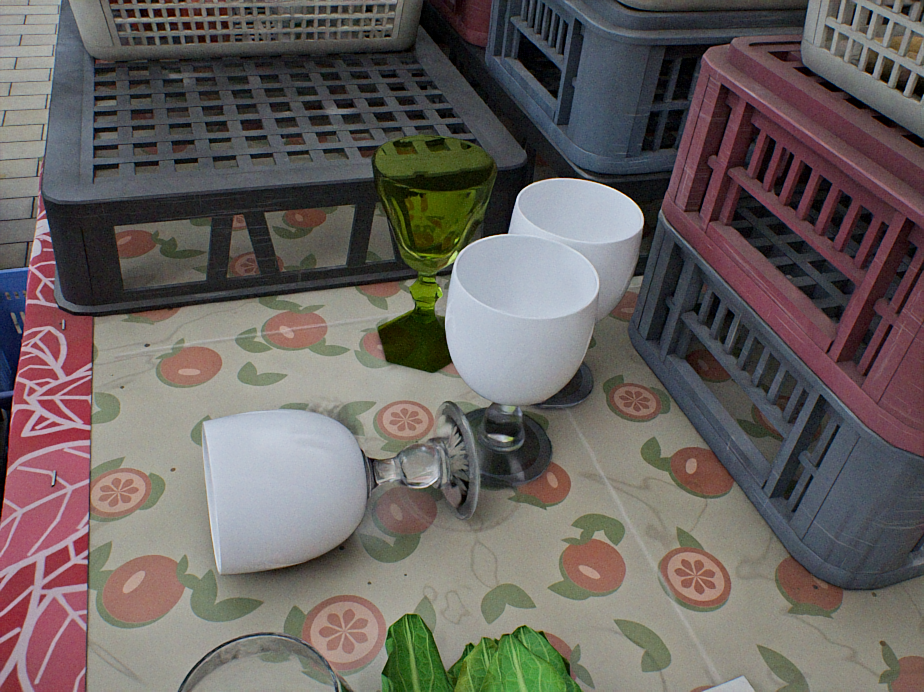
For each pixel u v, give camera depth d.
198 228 0.740
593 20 0.628
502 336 0.444
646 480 0.548
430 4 0.994
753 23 0.646
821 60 0.477
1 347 1.727
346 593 0.462
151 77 0.758
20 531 0.474
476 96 0.786
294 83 0.776
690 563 0.498
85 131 0.664
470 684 0.391
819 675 0.447
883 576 0.485
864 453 0.441
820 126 0.452
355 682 0.422
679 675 0.440
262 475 0.417
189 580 0.460
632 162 0.676
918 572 0.499
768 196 0.492
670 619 0.467
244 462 0.417
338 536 0.444
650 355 0.634
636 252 0.525
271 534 0.419
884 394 0.420
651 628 0.461
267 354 0.614
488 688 0.379
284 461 0.423
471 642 0.445
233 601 0.452
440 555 0.487
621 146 0.665
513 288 0.525
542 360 0.453
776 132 0.479
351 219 0.774
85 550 0.468
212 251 0.636
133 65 0.776
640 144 0.669
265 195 0.623
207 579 0.461
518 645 0.399
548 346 0.447
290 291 0.673
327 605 0.455
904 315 0.401
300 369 0.604
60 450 0.523
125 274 0.677
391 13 0.827
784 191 0.480
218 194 0.610
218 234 0.629
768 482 0.521
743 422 0.601
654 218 0.825
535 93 0.744
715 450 0.569
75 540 0.472
